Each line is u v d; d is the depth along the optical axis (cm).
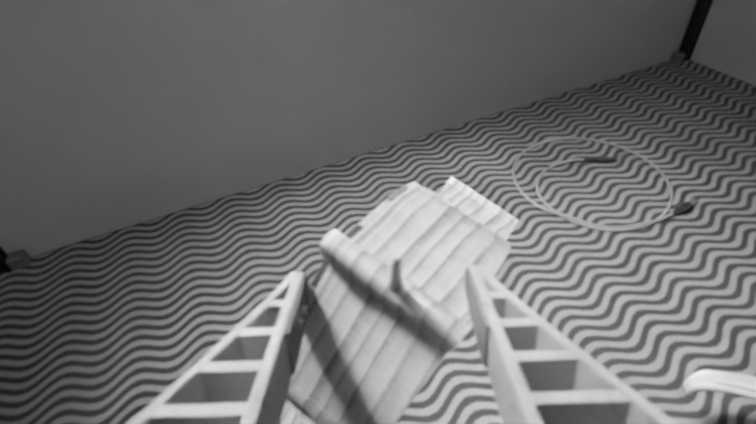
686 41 92.1
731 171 66.6
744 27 83.2
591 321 49.2
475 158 72.7
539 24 75.0
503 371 10.7
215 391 11.0
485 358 12.4
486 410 42.7
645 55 90.5
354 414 15.3
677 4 85.9
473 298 13.7
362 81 67.5
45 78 50.6
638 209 61.8
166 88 56.6
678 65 92.7
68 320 53.4
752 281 51.8
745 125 75.3
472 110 79.8
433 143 76.6
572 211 62.3
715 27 87.7
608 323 48.9
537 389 11.0
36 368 48.8
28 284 58.1
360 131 72.5
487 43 72.9
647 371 44.6
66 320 53.4
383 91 70.0
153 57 54.0
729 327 47.6
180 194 65.8
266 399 10.1
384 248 15.2
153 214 65.8
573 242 58.0
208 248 61.0
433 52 69.7
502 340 11.3
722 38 87.2
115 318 53.2
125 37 51.6
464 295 14.9
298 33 59.5
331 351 15.1
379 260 13.4
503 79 78.7
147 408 9.7
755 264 53.6
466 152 74.1
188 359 48.6
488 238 17.7
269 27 57.5
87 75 52.2
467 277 14.6
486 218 27.0
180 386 10.3
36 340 51.6
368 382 14.8
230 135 63.7
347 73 65.7
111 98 54.6
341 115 69.4
